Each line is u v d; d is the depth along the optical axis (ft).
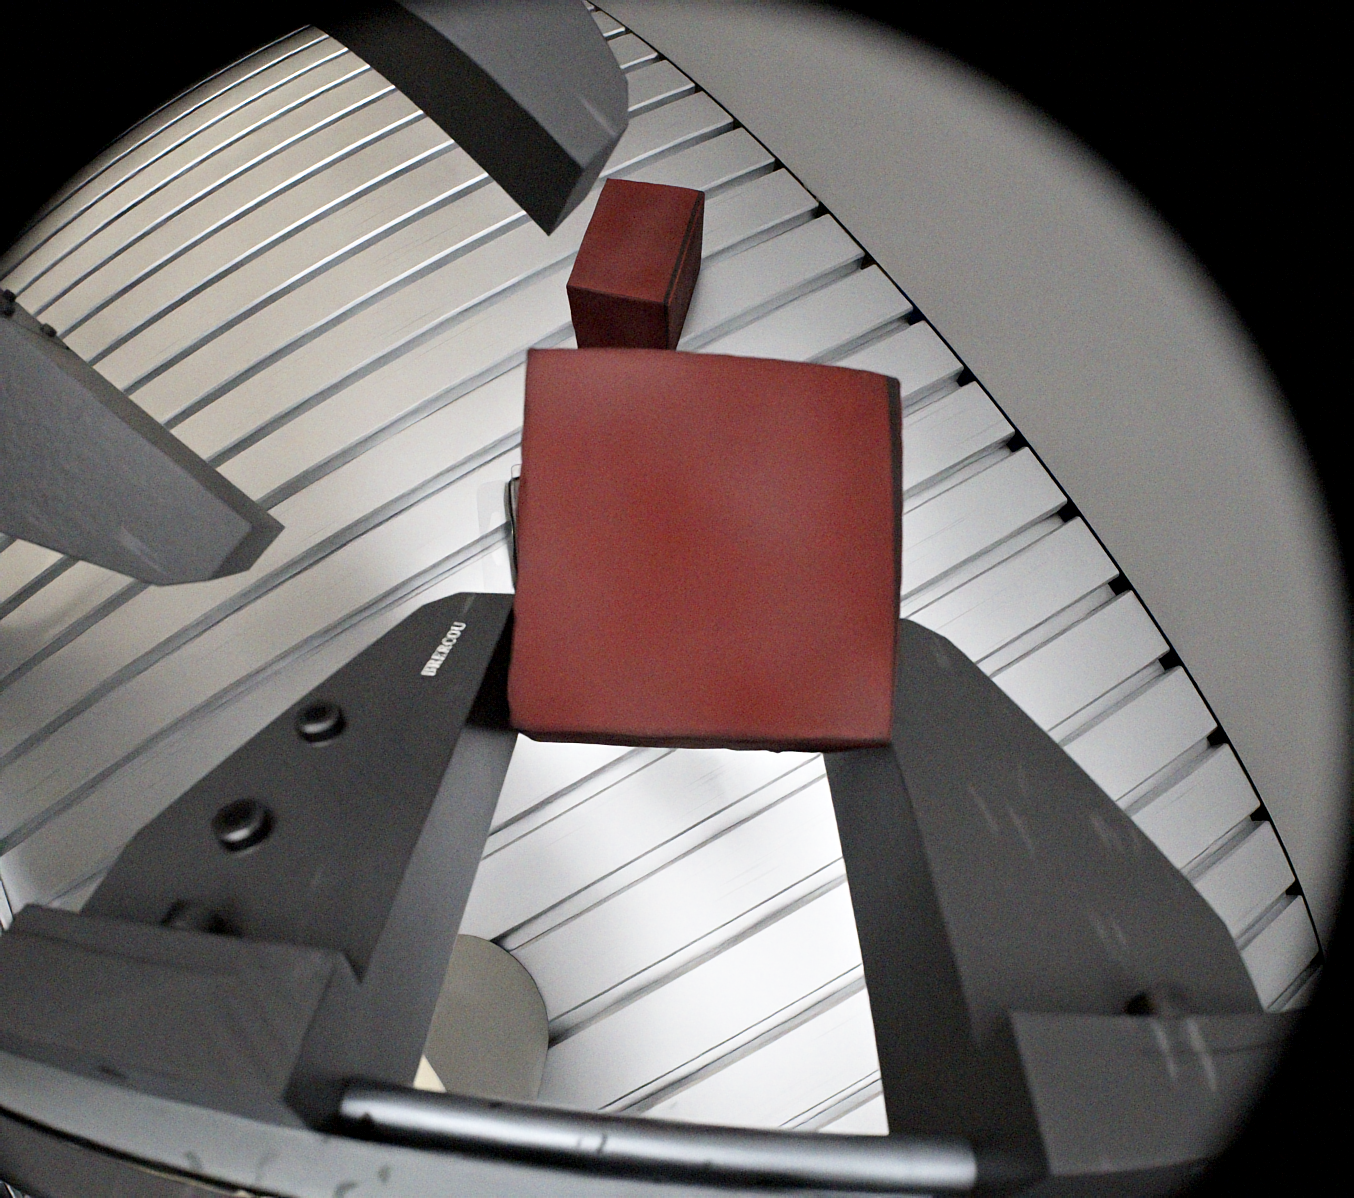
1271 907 0.923
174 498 0.275
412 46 0.265
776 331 1.113
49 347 0.263
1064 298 0.816
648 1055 0.952
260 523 0.309
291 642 1.104
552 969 0.984
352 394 1.170
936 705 0.295
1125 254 0.685
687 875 0.987
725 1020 0.950
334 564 1.119
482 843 0.332
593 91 0.269
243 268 1.251
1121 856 0.230
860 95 0.895
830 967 0.948
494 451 1.148
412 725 0.284
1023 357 0.947
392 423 1.160
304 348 1.199
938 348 1.081
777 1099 0.926
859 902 0.299
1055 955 0.200
